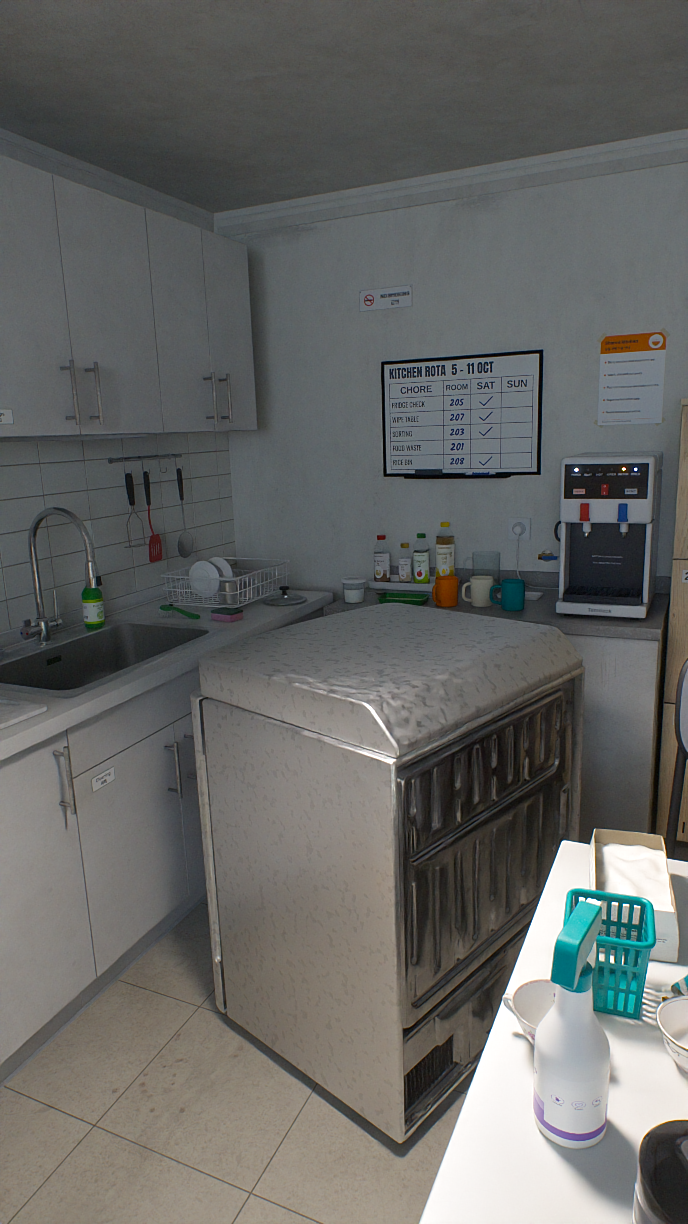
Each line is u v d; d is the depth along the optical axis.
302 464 3.330
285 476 3.377
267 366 3.298
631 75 2.094
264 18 1.737
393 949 1.519
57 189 2.065
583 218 2.676
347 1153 1.651
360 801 1.502
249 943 1.862
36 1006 1.848
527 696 1.757
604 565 2.579
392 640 1.892
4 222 1.922
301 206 3.078
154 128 2.331
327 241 3.070
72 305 2.139
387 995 1.557
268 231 3.163
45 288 2.051
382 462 3.177
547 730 1.863
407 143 2.531
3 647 2.397
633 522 2.385
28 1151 1.684
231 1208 1.543
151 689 2.157
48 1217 1.539
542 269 2.766
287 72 2.001
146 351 2.425
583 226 2.682
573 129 2.465
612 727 2.481
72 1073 1.887
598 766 2.529
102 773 1.999
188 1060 1.913
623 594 2.473
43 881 1.842
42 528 2.528
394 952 1.519
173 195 2.983
